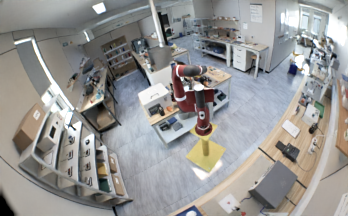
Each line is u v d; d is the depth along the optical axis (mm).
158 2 4060
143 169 1748
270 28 2482
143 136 2321
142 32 4260
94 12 2361
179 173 1641
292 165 665
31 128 380
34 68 791
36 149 482
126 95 3665
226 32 3849
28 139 315
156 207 1213
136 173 1690
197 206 643
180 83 1084
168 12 7567
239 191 663
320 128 777
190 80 1905
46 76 1111
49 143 566
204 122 1201
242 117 2269
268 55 2992
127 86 4133
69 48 2156
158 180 1576
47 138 544
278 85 2770
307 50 4508
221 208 589
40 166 397
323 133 715
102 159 1406
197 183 1471
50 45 1229
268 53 2959
